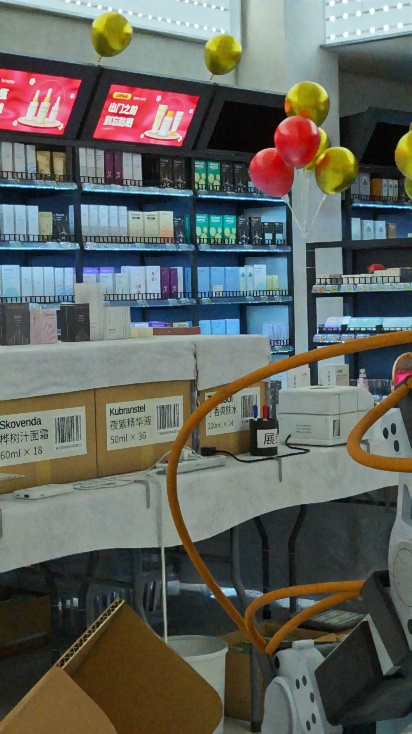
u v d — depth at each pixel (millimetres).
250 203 8639
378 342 691
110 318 3998
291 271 8490
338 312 8952
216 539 5730
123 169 7384
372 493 5232
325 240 8831
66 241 7042
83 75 6874
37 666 4656
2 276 6742
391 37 8457
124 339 3972
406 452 759
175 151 7660
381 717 905
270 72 8563
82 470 3527
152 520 3462
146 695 557
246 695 3958
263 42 8584
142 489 3432
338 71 9584
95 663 548
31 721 395
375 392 6715
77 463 3513
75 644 469
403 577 769
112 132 7239
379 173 9242
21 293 6846
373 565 5247
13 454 3347
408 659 796
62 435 3471
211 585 923
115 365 3605
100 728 427
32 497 3218
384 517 5204
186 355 3816
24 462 3375
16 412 3353
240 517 3735
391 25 8499
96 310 3927
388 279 6612
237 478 3720
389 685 828
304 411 4173
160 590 5797
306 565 5438
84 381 3513
